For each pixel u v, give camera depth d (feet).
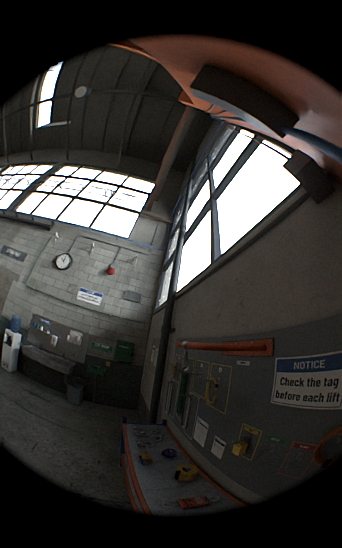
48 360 5.820
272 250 2.145
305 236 1.539
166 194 17.864
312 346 1.049
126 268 11.802
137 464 1.089
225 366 2.266
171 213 16.498
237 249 2.972
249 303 2.369
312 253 1.403
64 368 6.097
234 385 1.866
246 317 2.330
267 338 1.691
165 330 5.449
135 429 2.619
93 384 7.244
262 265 2.306
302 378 0.971
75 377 6.949
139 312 10.749
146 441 2.043
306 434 0.441
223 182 4.836
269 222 2.177
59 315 8.301
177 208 15.705
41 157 13.186
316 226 1.360
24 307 7.156
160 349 5.137
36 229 9.653
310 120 0.297
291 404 0.892
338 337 0.791
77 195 13.048
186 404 2.802
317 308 1.189
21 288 7.496
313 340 1.067
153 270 12.634
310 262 1.418
